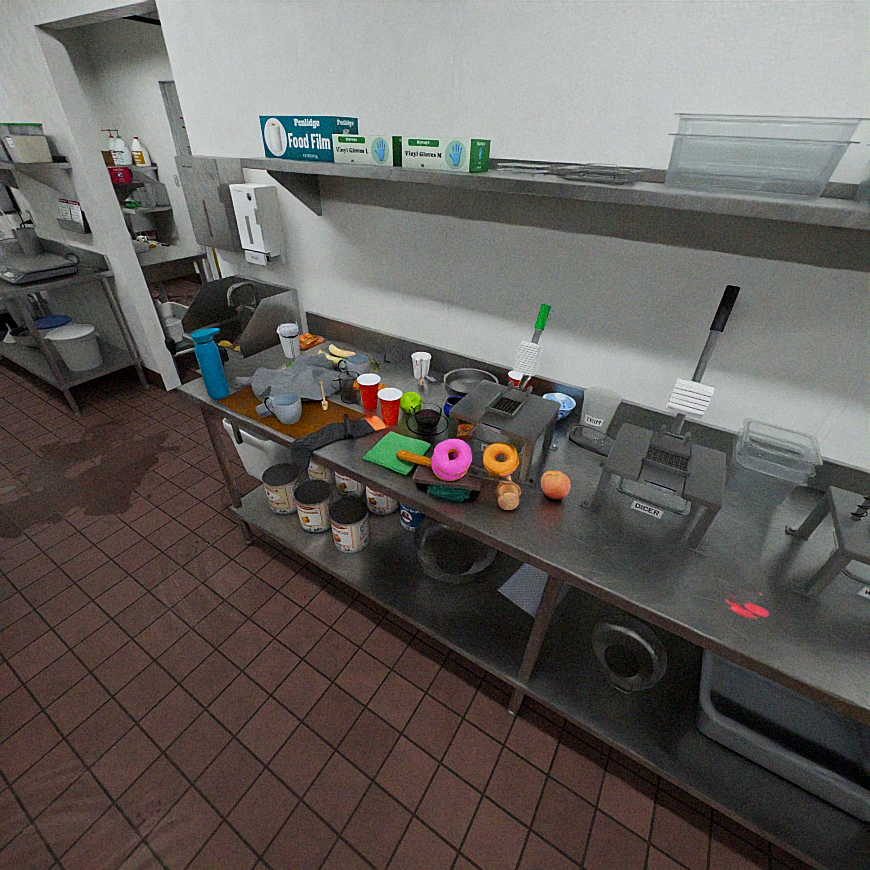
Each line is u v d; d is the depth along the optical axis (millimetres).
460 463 1085
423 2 1166
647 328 1269
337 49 1352
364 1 1242
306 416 1440
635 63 999
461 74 1203
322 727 1470
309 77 1448
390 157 1232
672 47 953
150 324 3040
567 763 1405
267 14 1417
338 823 1262
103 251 2788
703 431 1303
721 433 1278
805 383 1126
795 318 1071
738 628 854
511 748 1436
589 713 1297
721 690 1358
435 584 1658
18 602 1809
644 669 1385
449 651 1705
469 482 1135
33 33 2105
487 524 1066
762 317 1107
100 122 4886
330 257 1786
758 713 1304
